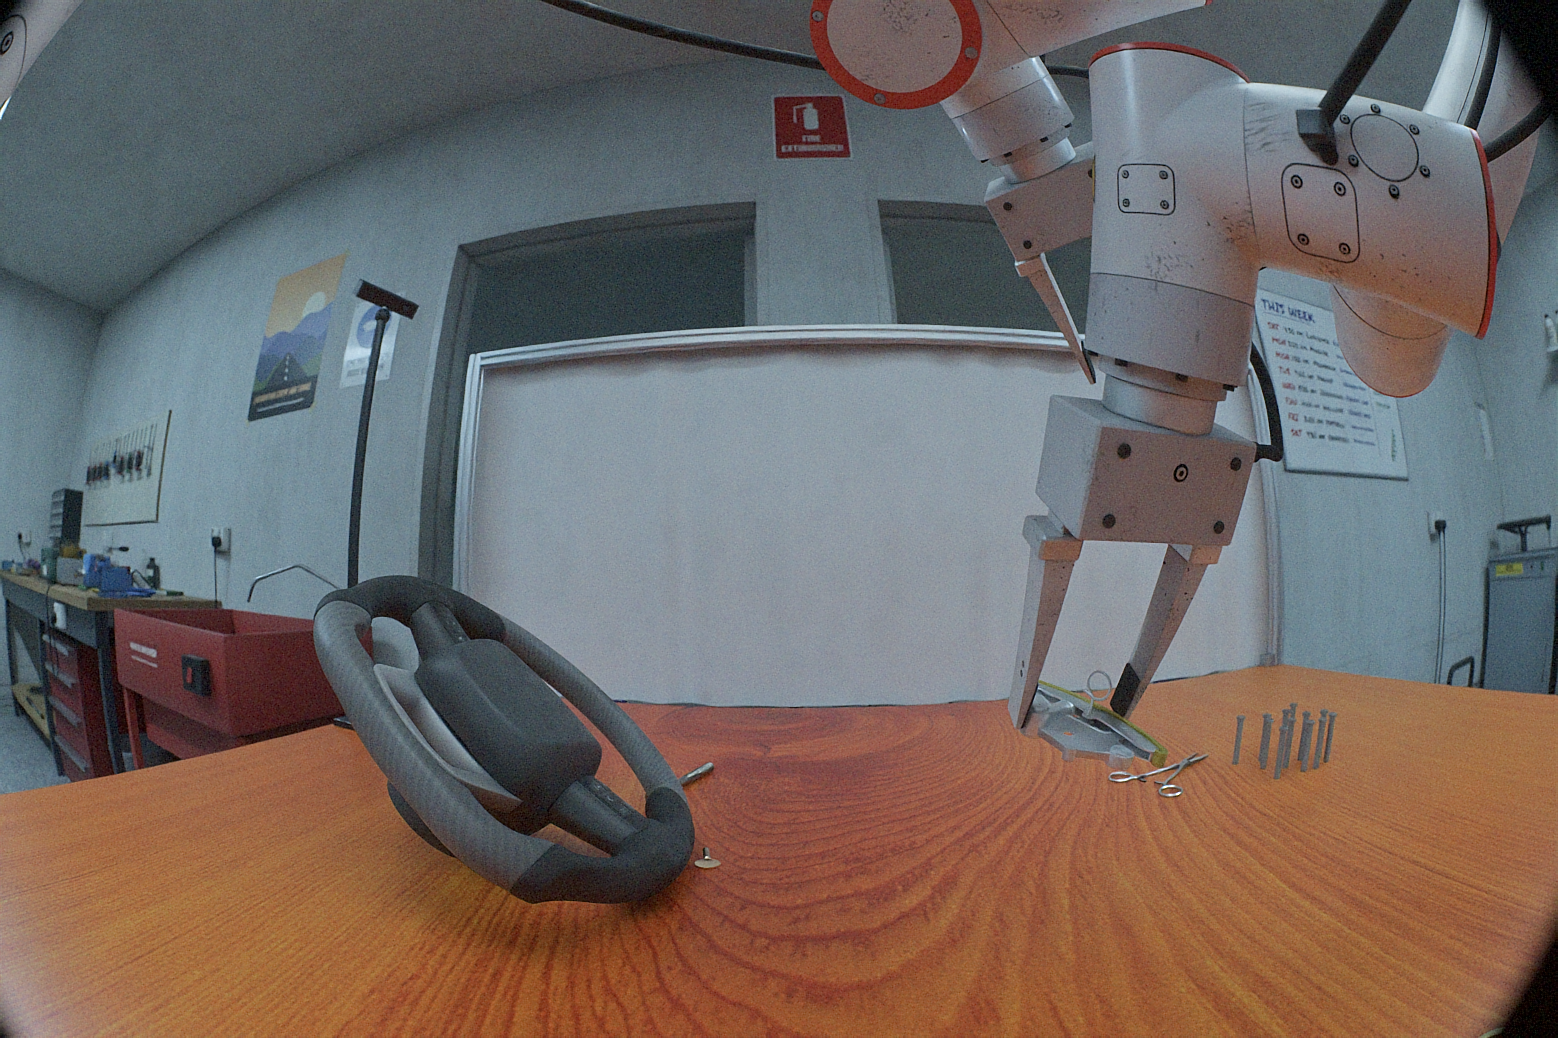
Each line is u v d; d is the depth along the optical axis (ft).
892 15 0.558
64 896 0.305
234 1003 0.409
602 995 0.765
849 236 4.401
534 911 1.031
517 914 1.006
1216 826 1.104
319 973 0.604
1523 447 2.409
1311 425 3.797
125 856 0.596
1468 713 0.861
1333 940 0.439
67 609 2.928
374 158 5.112
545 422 3.708
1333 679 2.146
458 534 3.536
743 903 1.140
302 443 4.748
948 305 9.343
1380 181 0.219
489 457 3.719
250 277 5.176
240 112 3.544
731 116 4.640
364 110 4.459
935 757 2.216
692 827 1.389
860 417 3.523
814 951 0.933
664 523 3.559
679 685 3.492
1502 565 2.685
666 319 10.141
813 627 3.417
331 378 4.782
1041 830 1.380
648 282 8.715
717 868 1.321
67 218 2.983
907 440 3.446
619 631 3.563
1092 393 3.365
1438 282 0.210
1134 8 0.410
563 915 1.032
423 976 0.708
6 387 3.384
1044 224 1.017
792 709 3.287
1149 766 1.706
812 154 4.509
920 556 3.366
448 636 1.399
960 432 3.451
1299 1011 0.335
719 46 0.694
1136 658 0.878
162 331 5.421
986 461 3.378
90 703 3.147
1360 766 1.045
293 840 1.066
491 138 4.907
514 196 4.766
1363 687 1.806
